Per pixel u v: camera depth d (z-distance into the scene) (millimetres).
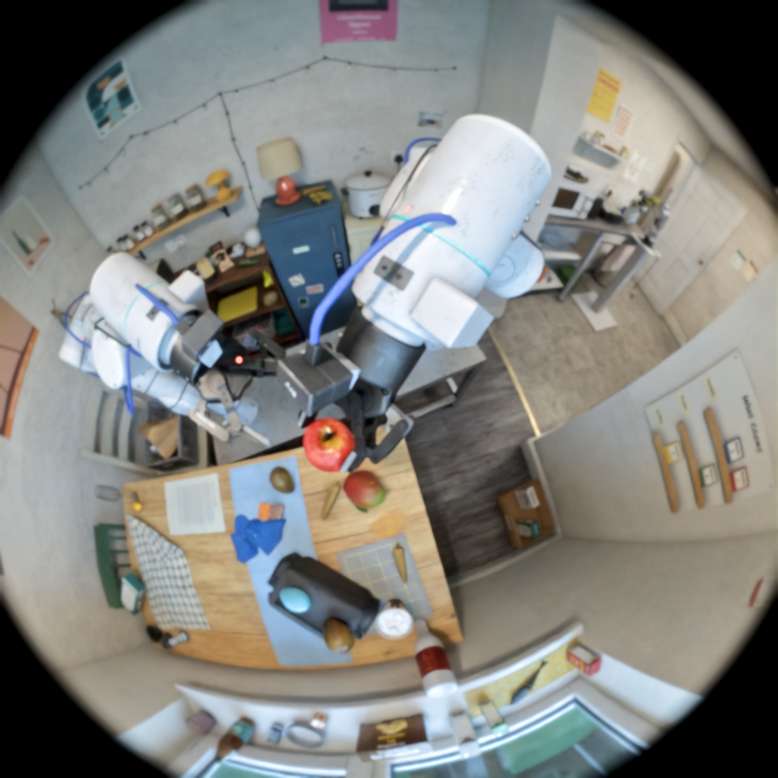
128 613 499
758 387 171
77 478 553
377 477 799
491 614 718
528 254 264
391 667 538
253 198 1049
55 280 454
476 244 159
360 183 990
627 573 497
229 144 721
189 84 335
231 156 784
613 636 287
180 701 223
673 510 453
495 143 119
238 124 647
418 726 264
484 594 917
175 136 536
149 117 363
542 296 2073
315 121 772
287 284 1305
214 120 571
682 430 439
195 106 455
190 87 352
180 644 492
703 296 1373
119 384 253
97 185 457
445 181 142
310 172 1031
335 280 1389
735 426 251
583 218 1186
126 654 317
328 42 389
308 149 905
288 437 1002
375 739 232
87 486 601
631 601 361
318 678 498
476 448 1562
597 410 870
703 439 370
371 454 261
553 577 785
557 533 1224
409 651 565
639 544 602
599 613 409
